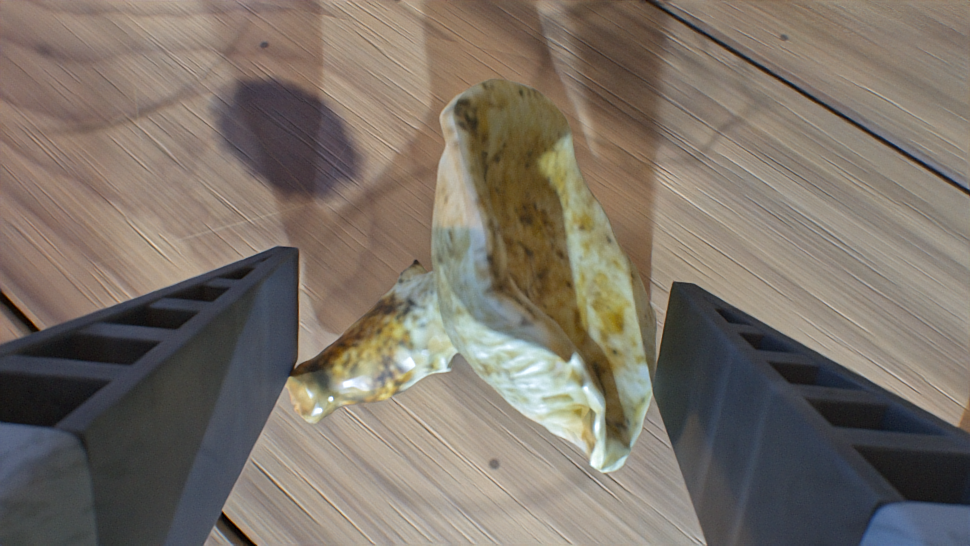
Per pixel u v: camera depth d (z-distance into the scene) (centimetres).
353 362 12.3
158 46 17.0
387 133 16.0
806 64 16.8
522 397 10.7
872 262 14.8
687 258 14.8
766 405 8.0
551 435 13.3
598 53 16.9
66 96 16.4
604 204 15.3
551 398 10.5
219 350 8.7
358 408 13.5
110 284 14.5
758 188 15.5
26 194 15.4
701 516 9.8
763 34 17.2
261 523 12.7
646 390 12.9
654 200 15.3
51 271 14.7
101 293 14.5
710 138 16.0
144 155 15.8
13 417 6.9
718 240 15.0
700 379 10.3
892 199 15.4
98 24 17.3
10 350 7.1
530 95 11.9
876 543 5.7
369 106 16.3
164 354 7.3
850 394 8.0
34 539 5.1
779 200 15.4
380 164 15.7
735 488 8.7
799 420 7.2
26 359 7.0
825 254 14.8
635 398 12.7
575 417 10.6
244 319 9.5
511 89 11.5
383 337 12.4
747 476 8.4
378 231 15.0
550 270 12.5
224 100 16.4
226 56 16.9
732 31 17.2
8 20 17.3
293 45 17.0
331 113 16.2
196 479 8.3
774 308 14.4
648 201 15.3
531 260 12.1
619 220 15.1
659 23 17.3
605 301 13.2
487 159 11.2
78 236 15.0
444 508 12.8
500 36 17.1
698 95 16.4
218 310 8.8
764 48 17.0
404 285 13.0
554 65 16.8
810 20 17.4
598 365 12.6
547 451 13.2
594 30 17.2
